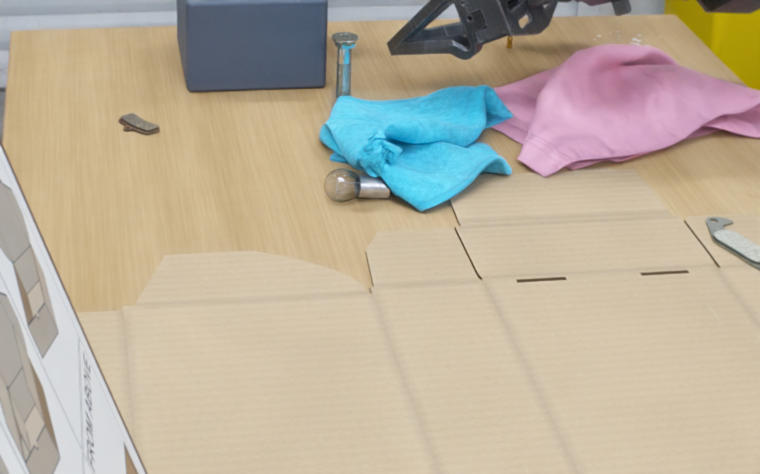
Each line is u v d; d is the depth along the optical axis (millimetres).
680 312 961
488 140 1187
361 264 1005
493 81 1293
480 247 1026
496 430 840
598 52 1255
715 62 1357
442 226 1057
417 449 822
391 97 1254
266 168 1126
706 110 1204
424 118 1130
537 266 1006
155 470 795
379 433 833
